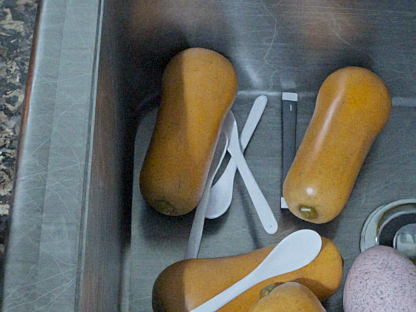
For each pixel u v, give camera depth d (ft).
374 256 1.924
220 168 2.234
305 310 1.766
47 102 1.594
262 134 2.297
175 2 2.114
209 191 2.142
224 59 2.177
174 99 2.122
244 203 2.180
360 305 1.870
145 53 2.204
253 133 2.297
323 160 2.064
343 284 2.070
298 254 1.900
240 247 2.113
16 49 1.676
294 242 1.896
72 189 1.499
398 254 1.930
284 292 1.784
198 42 2.223
